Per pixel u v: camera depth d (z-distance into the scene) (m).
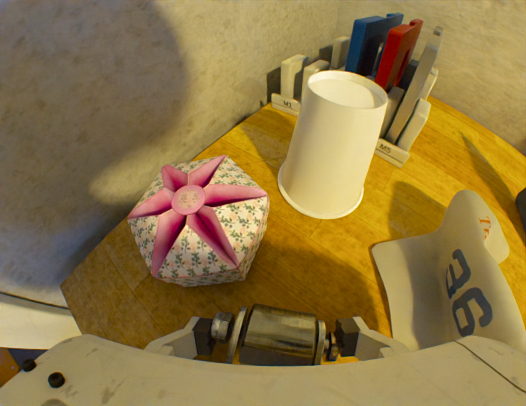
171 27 0.125
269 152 0.204
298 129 0.127
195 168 0.128
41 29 0.063
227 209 0.111
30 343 0.136
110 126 0.140
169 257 0.102
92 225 0.172
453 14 0.152
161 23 0.118
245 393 0.052
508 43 0.120
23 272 0.124
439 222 0.149
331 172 0.126
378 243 0.146
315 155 0.123
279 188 0.177
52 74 0.085
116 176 0.169
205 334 0.101
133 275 0.148
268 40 0.209
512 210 0.143
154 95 0.154
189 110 0.193
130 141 0.162
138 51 0.120
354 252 0.145
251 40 0.192
